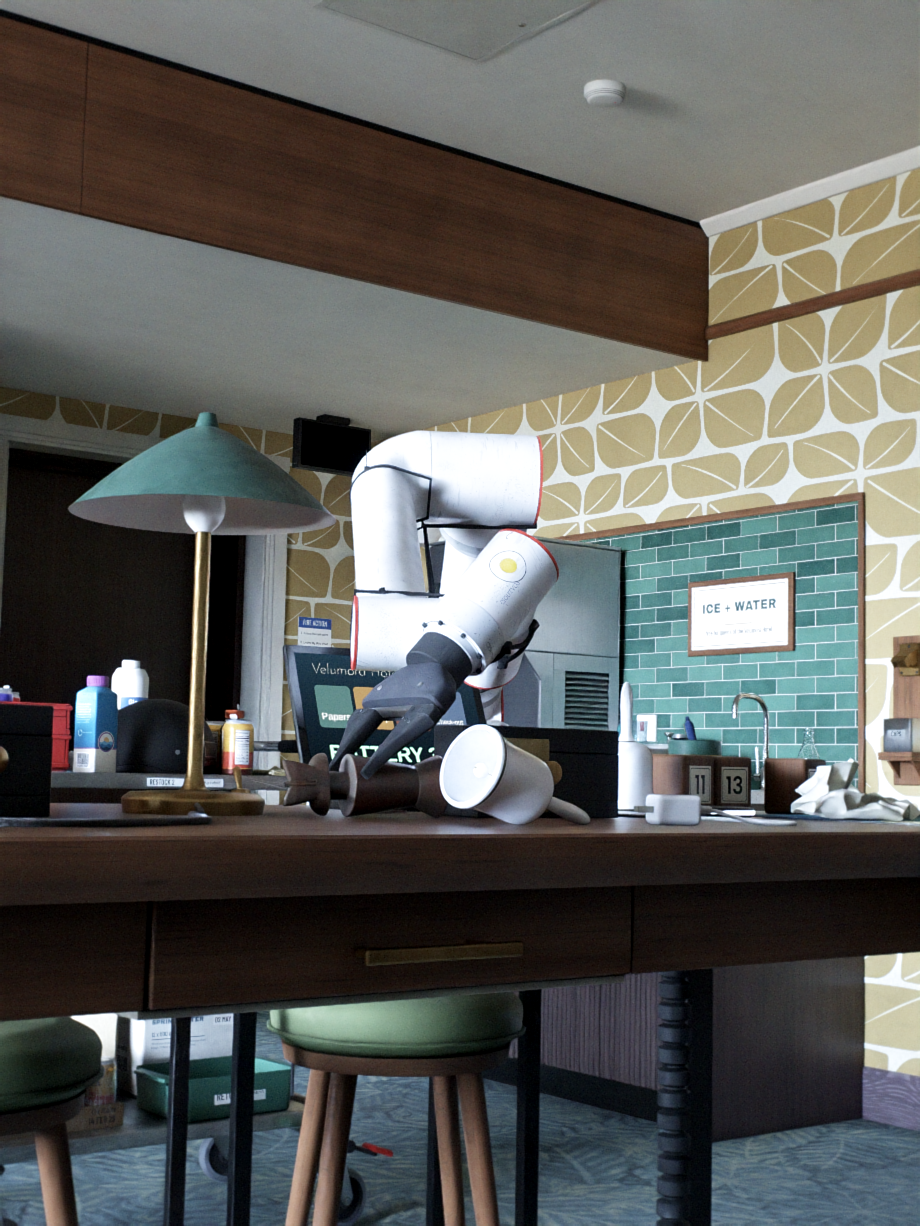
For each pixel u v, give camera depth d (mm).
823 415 5030
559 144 4815
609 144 4806
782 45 4132
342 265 4574
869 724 4807
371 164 4655
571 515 5914
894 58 4192
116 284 4755
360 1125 4461
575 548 5505
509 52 4207
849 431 4946
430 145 4803
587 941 1404
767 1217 3619
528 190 5003
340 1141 2115
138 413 6418
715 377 5401
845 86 4368
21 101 4030
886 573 4800
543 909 1377
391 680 1646
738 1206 3706
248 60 4290
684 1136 2063
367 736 1630
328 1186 2101
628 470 5696
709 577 5341
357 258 4606
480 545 2134
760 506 5205
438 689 1573
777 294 5215
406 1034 2085
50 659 6500
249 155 4414
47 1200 1818
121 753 3367
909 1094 4585
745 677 5186
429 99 4513
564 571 5469
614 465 5754
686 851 1344
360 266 4610
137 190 4206
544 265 5024
